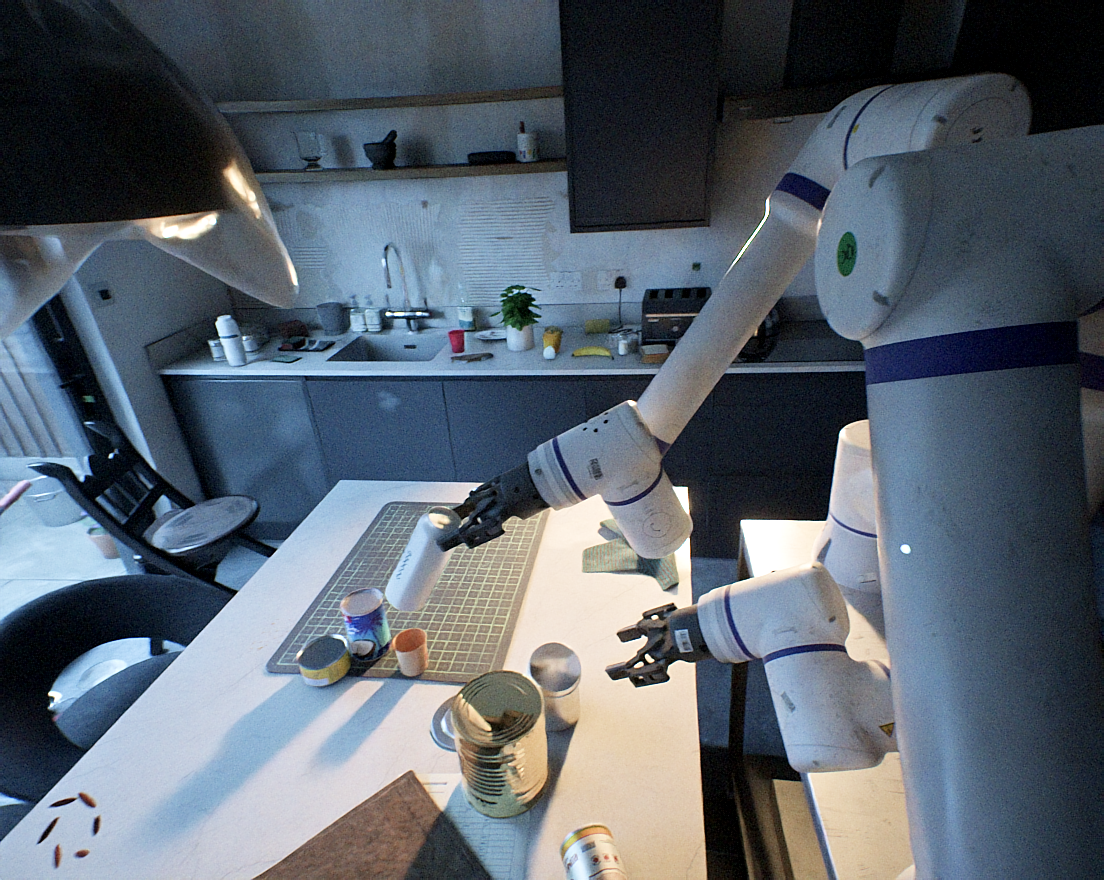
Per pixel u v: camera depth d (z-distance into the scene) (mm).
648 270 3013
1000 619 437
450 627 1329
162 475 2991
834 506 1318
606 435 895
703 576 2883
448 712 1140
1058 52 2219
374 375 2809
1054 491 432
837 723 772
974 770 452
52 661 1573
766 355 2600
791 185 947
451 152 2922
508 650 1265
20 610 1586
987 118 761
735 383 2566
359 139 2960
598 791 1000
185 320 3120
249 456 3076
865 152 853
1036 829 440
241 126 3019
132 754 1133
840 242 489
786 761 1830
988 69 2153
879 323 456
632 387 2637
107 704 1623
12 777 1357
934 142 760
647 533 961
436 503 1762
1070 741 435
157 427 2961
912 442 458
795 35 2419
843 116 903
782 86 2639
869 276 453
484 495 986
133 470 2957
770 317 2778
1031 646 434
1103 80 2237
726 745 2138
